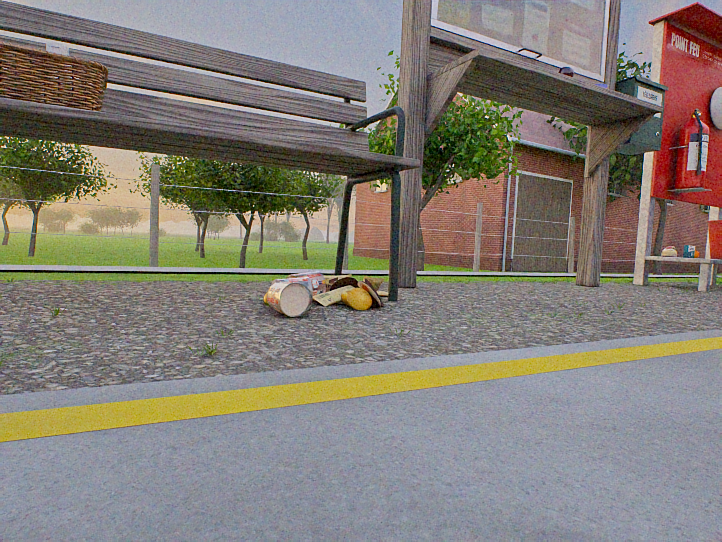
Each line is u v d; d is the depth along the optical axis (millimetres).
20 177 10959
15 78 1010
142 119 1069
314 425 439
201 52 1500
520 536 283
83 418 425
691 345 920
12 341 712
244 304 1220
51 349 678
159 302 1182
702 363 770
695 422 492
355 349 776
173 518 284
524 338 941
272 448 387
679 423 487
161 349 712
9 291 1241
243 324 946
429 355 759
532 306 1476
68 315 946
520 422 471
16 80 1012
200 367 627
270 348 754
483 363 702
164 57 1443
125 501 299
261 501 308
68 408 447
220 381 556
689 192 2895
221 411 461
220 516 289
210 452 374
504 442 421
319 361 689
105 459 353
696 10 2536
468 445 411
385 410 488
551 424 469
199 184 8515
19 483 313
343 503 311
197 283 1673
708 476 371
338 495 320
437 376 621
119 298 1216
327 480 339
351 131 1733
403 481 343
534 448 411
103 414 437
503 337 941
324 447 393
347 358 714
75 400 470
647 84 2378
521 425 463
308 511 299
